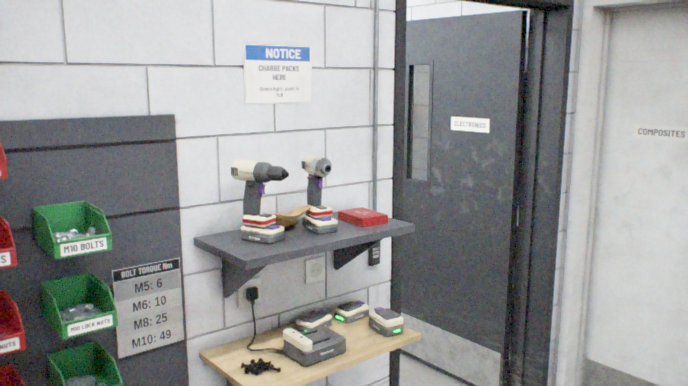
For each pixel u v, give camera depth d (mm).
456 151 3394
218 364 1757
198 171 1749
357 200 2165
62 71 1477
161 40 1623
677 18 2725
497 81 3128
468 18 3221
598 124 3028
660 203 2881
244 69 1794
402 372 3696
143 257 1668
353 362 1792
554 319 3193
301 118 1955
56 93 1475
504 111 3118
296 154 1963
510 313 3294
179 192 1721
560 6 2867
